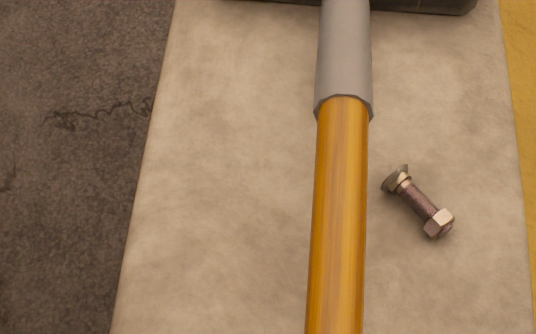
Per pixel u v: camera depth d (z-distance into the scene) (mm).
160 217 552
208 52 635
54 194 1477
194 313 512
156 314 512
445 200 560
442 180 570
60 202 1467
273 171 573
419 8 653
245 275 528
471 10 665
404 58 633
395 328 507
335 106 502
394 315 512
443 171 574
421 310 514
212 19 655
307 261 534
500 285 524
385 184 547
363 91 509
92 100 1600
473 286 523
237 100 608
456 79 622
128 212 1457
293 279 526
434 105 607
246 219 551
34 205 1463
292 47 638
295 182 568
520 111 954
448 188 566
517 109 953
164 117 599
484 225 549
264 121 597
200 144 586
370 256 536
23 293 1364
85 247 1416
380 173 573
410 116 601
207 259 534
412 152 583
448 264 533
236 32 647
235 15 658
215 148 584
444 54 636
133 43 1686
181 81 618
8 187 1485
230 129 593
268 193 563
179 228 547
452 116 602
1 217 1448
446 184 568
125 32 1704
